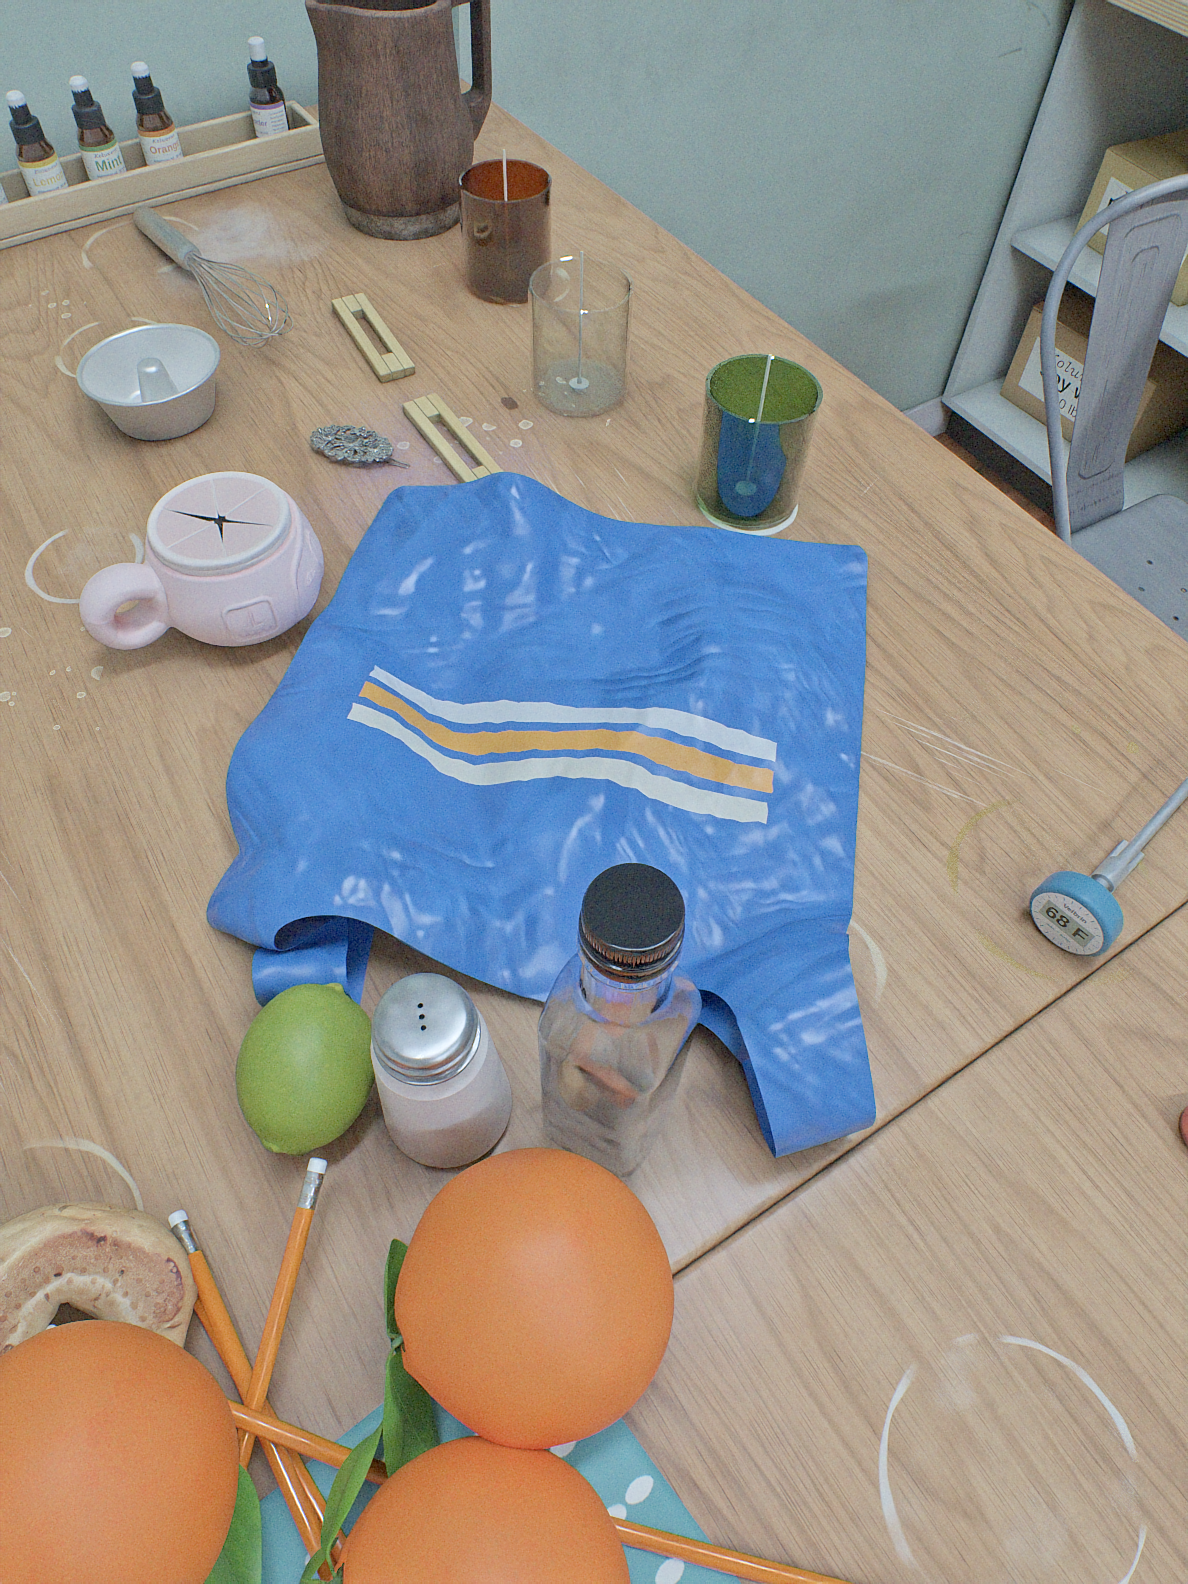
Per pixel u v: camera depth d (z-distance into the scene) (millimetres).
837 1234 433
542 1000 481
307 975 461
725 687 575
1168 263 1213
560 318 752
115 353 727
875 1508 376
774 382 664
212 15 948
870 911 522
